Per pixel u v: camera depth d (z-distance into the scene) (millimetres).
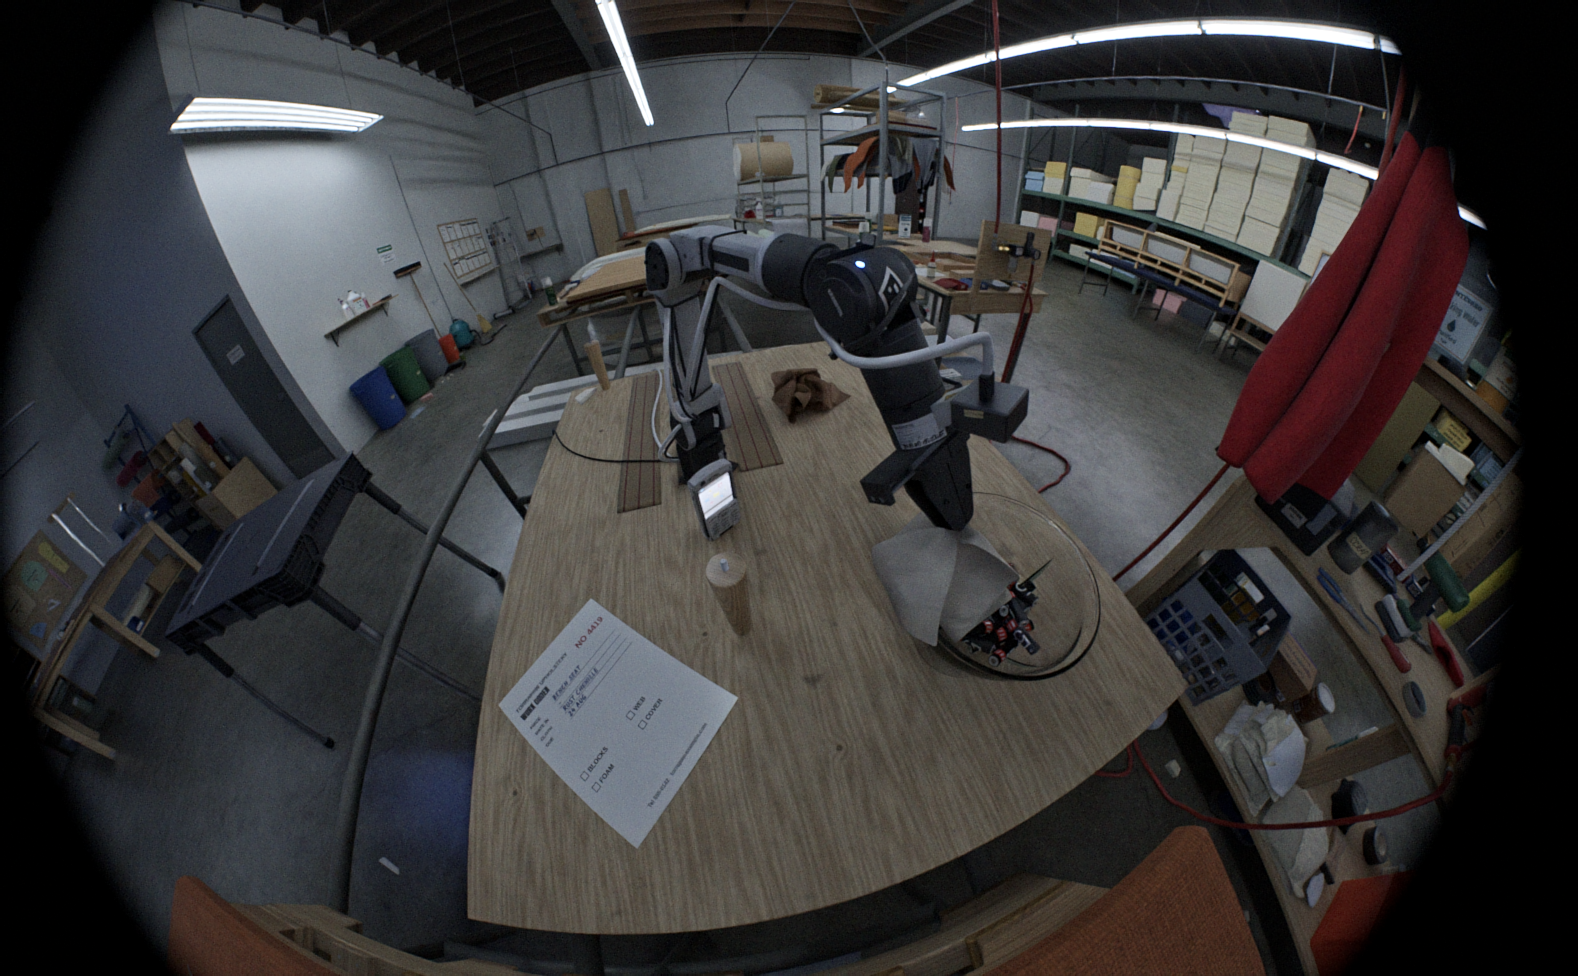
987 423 204
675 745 360
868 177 3300
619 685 417
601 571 555
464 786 775
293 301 1710
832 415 818
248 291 1216
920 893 476
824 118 6186
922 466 260
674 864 262
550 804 302
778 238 265
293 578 470
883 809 290
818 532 579
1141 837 466
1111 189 4485
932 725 348
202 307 979
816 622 467
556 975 302
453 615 1273
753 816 299
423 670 780
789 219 3409
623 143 5848
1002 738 319
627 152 5988
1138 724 276
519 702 394
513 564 574
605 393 1012
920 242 2548
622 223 6972
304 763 658
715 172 6729
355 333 2560
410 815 658
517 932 472
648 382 1025
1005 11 2641
